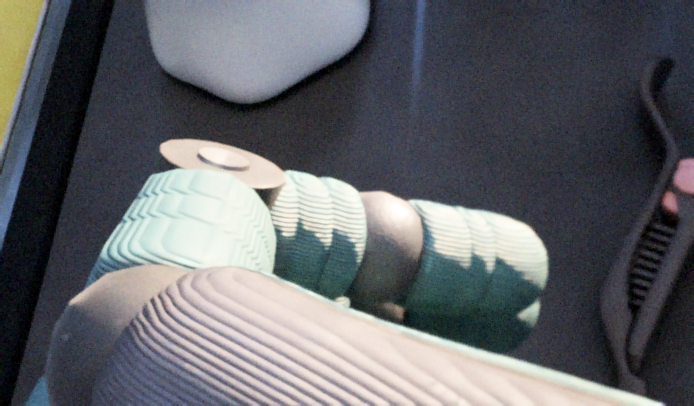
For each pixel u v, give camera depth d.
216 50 0.286
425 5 0.296
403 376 0.054
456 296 0.103
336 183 0.103
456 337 0.117
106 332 0.064
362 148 0.281
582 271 0.239
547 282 0.241
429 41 0.289
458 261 0.102
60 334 0.067
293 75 0.292
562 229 0.246
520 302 0.105
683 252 0.219
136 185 0.308
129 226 0.080
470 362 0.056
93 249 0.303
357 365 0.055
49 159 0.314
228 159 0.101
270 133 0.297
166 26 0.293
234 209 0.086
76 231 0.309
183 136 0.310
